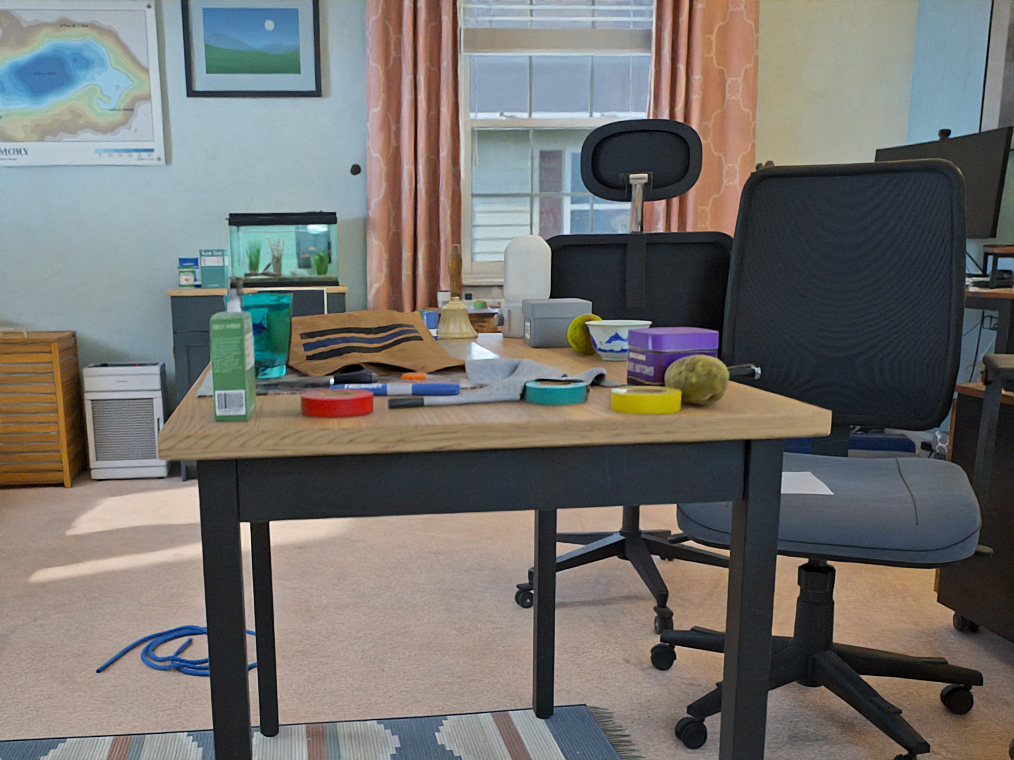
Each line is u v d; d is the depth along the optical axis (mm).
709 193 4316
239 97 4111
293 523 3427
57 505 3724
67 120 4048
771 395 1054
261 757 1843
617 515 3460
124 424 4060
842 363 2050
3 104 4011
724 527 1767
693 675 2172
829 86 4366
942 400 1951
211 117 4126
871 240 2030
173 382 4335
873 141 4437
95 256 4192
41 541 3263
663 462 987
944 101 4184
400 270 4233
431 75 4130
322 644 2376
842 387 2064
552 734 1911
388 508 967
